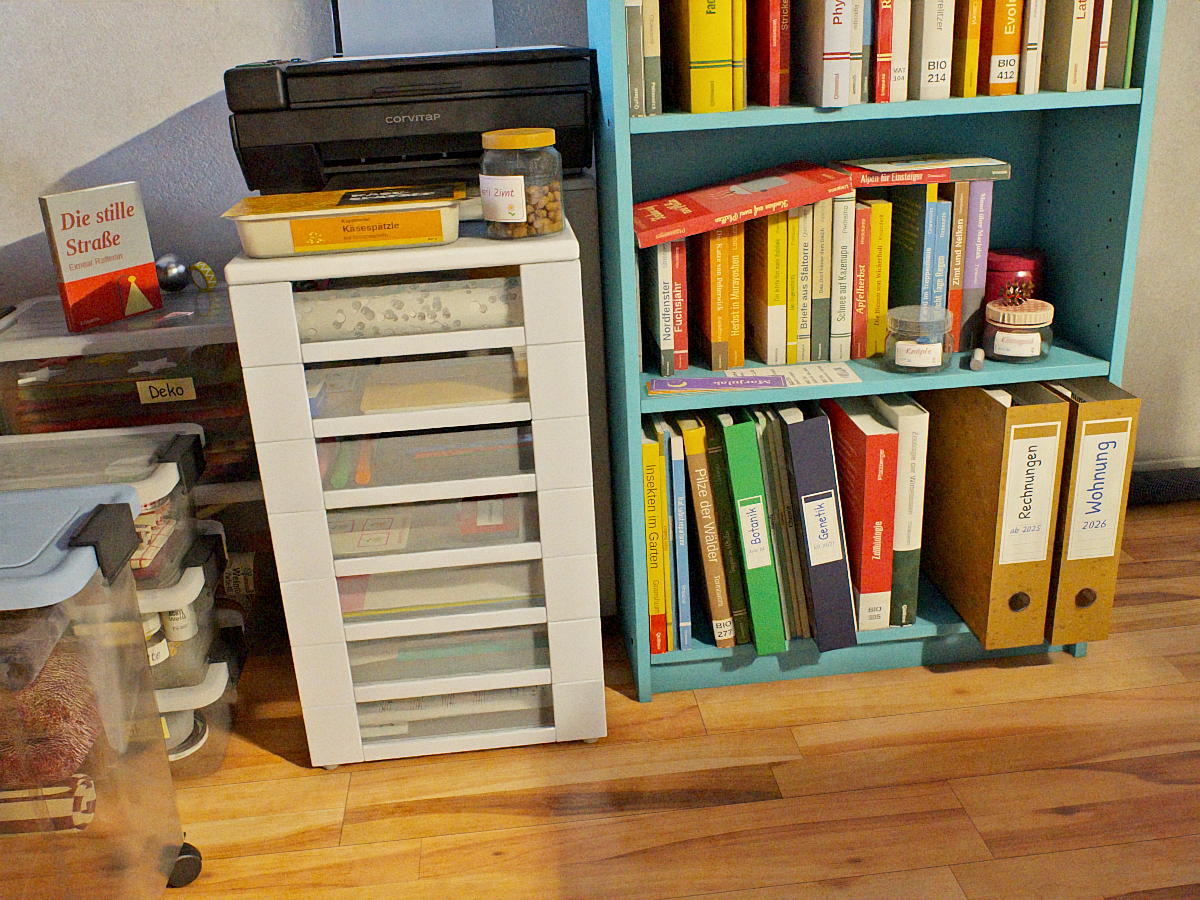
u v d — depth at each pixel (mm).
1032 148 1436
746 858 1145
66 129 1559
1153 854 1116
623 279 1215
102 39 1522
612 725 1374
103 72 1538
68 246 1362
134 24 1520
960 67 1192
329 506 1194
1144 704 1353
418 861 1166
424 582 1321
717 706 1400
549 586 1254
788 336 1356
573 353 1159
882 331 1369
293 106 1256
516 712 1411
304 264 1098
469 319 1158
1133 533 1782
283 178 1319
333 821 1232
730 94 1167
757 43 1230
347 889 1133
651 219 1277
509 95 1305
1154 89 1197
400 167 1354
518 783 1278
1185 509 1854
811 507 1298
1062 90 1203
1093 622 1353
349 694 1279
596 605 1269
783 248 1318
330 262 1100
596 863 1150
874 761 1281
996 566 1318
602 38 1197
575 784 1271
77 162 1577
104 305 1416
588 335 1435
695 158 1398
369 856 1177
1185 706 1345
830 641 1368
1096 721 1327
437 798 1261
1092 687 1393
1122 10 1194
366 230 1103
